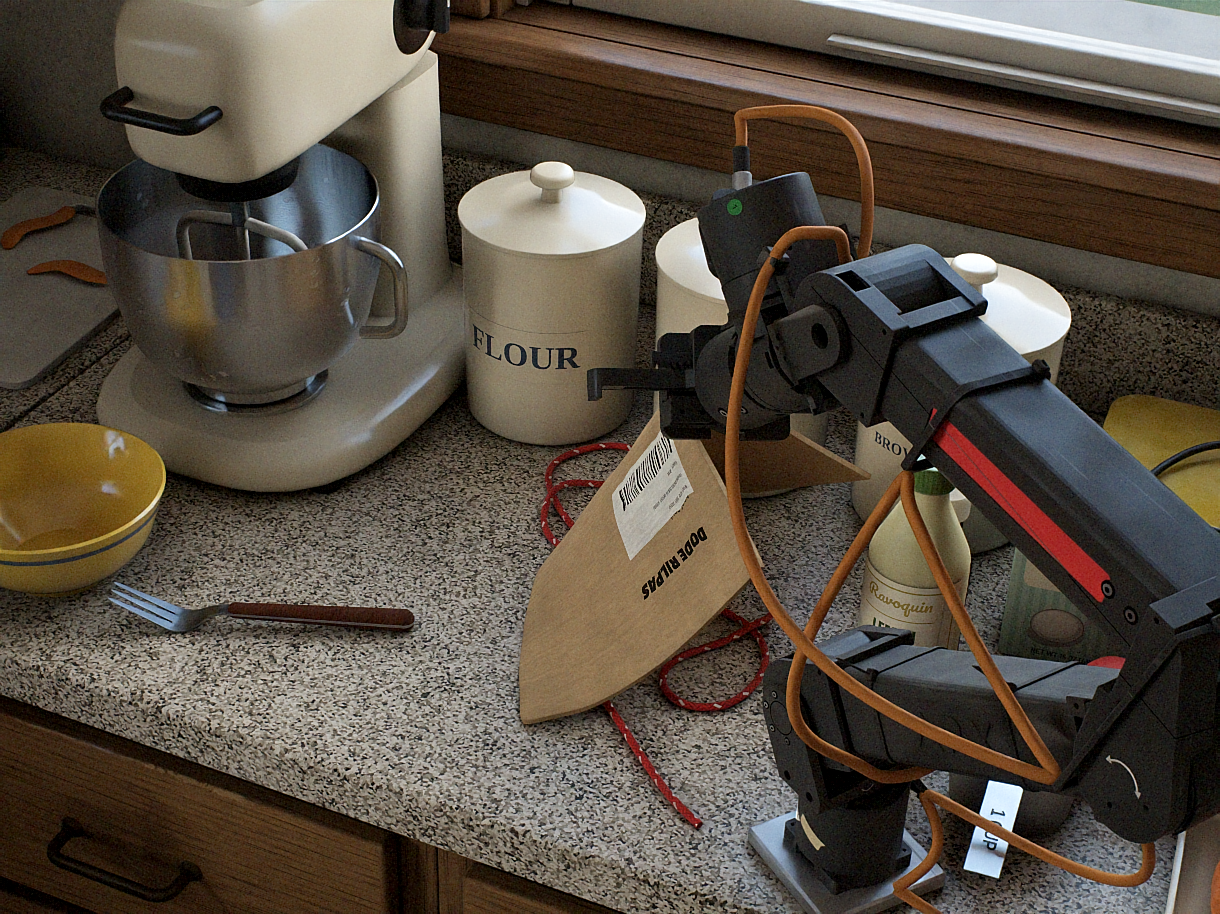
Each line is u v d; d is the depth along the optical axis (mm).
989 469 887
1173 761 810
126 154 1864
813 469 1301
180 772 1285
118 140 1860
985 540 1390
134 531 1295
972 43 1514
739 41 1594
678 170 1625
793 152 1557
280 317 1364
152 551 1377
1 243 1730
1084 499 847
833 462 1276
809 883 1116
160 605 1313
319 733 1225
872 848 1098
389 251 1382
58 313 1632
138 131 1332
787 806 1183
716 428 1163
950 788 1187
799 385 1011
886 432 1364
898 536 1169
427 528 1408
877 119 1481
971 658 1002
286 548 1384
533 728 1235
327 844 1253
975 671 976
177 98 1301
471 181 1693
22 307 1638
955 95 1515
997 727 935
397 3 1429
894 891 1096
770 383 1019
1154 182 1415
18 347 1585
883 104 1496
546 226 1421
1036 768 876
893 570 1171
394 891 1266
